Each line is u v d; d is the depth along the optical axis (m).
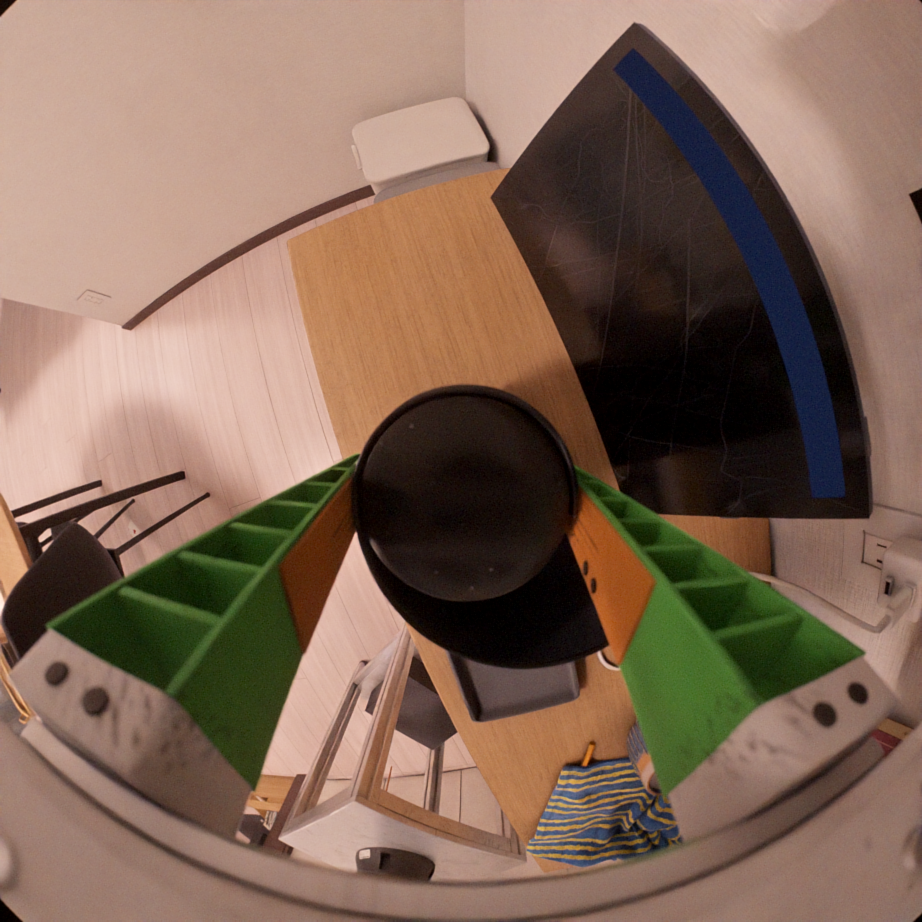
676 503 0.194
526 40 0.298
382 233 0.253
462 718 0.291
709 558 0.069
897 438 0.124
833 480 0.103
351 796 0.410
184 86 0.312
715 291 0.125
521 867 0.654
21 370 1.039
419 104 0.649
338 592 1.114
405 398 0.265
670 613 0.055
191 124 0.419
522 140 0.517
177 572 0.054
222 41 0.258
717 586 0.058
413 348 0.262
